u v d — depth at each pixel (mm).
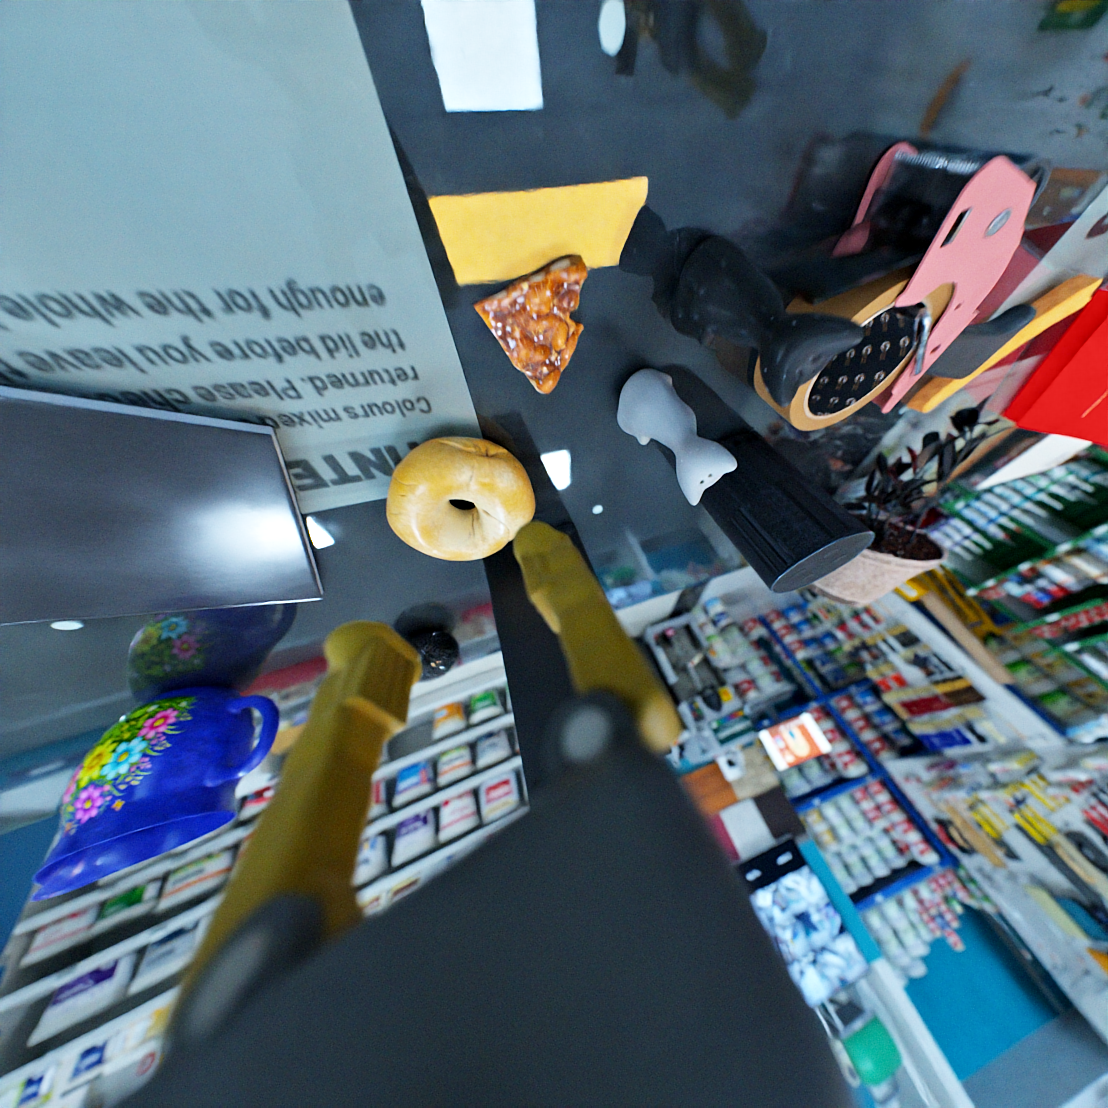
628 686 70
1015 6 201
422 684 3007
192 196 152
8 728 347
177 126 140
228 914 71
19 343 169
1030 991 3916
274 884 72
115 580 244
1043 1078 3421
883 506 455
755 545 313
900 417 456
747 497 319
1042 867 3141
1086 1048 3518
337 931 67
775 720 3333
